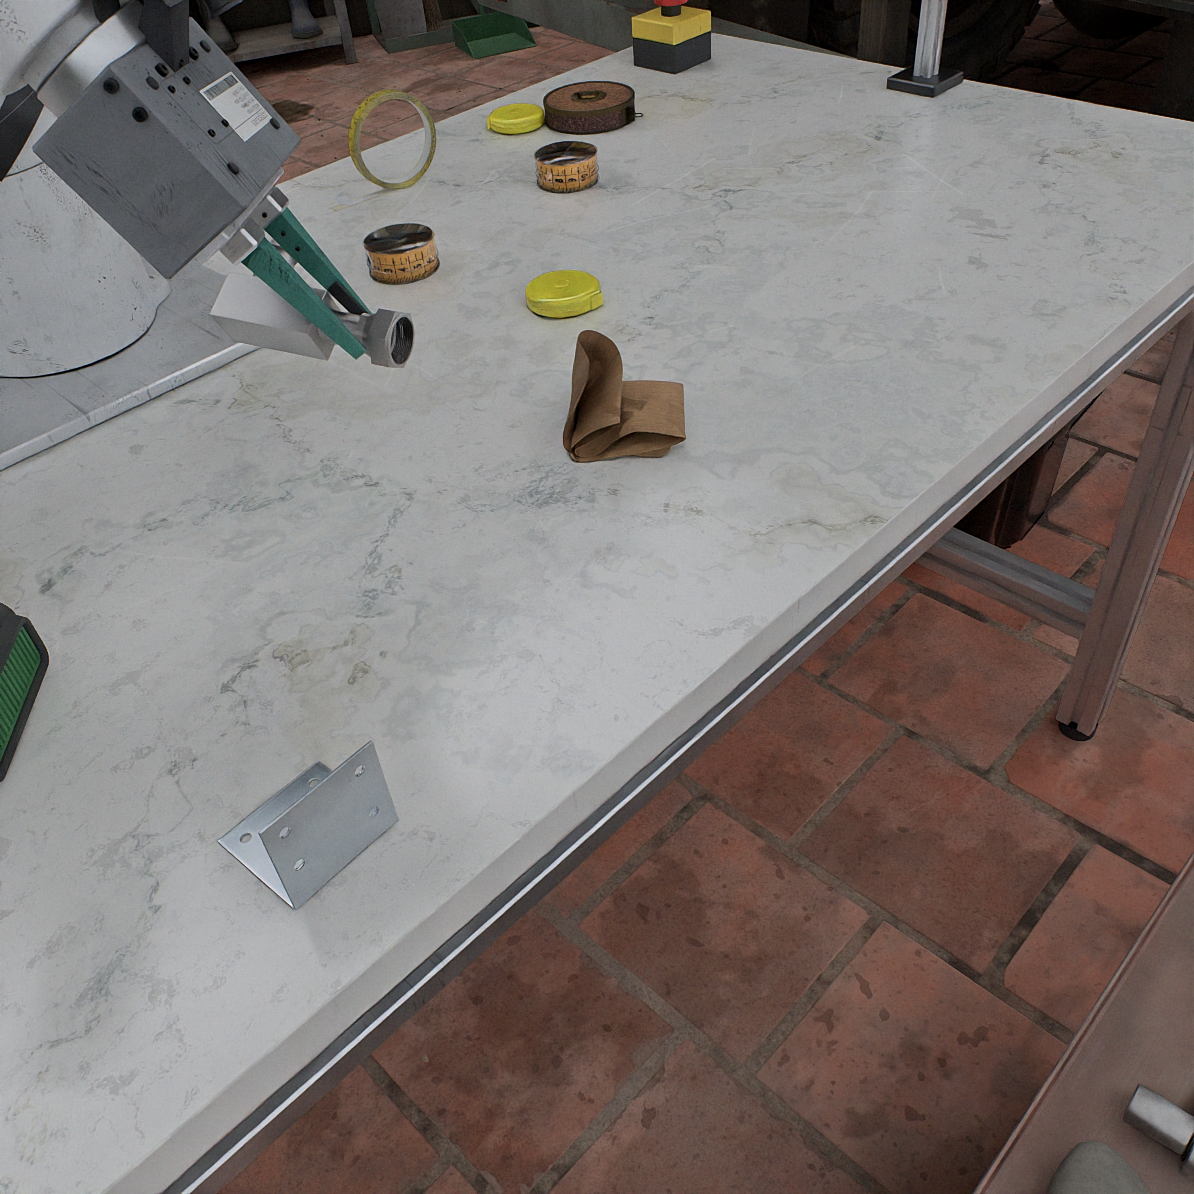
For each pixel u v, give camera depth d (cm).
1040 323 79.8
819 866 140.4
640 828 146.6
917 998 126.1
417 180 108.8
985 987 126.7
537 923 137.0
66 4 47.0
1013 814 143.8
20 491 73.2
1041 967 127.8
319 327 57.4
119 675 59.2
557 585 62.1
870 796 147.6
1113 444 202.8
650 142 112.7
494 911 53.5
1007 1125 115.1
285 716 56.1
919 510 67.0
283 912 47.4
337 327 57.4
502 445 73.1
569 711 54.9
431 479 70.8
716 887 139.0
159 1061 42.8
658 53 128.4
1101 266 85.6
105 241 83.2
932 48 115.6
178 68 51.3
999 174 100.2
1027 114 110.8
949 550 150.0
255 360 84.3
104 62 49.0
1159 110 222.4
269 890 48.3
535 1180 114.5
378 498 69.6
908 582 179.1
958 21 324.6
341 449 74.2
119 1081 42.3
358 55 428.5
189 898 48.3
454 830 50.0
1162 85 220.0
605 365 73.5
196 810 51.9
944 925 132.7
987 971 128.2
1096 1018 72.2
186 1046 43.1
